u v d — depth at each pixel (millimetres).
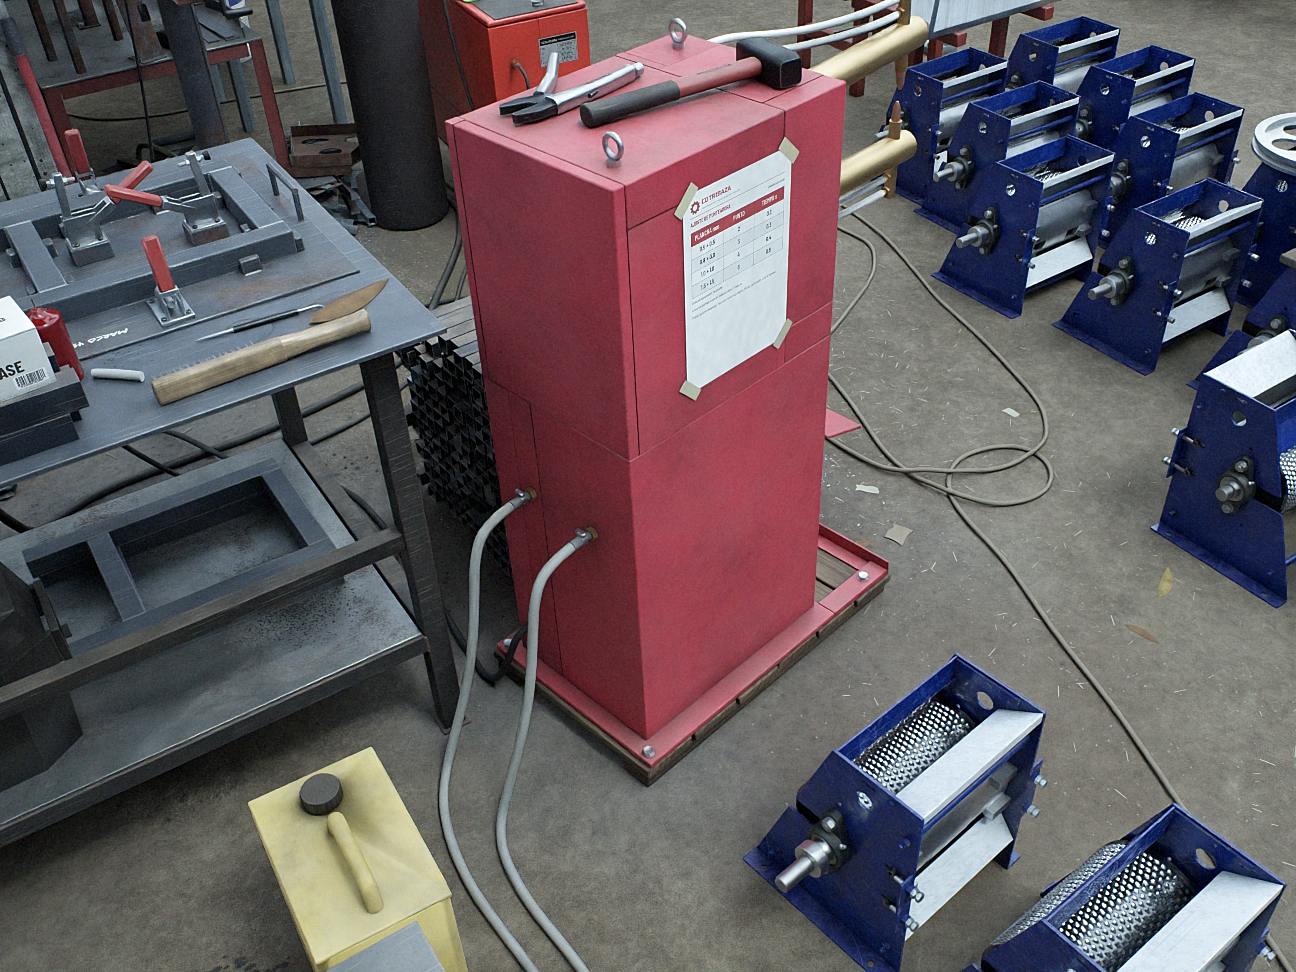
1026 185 2988
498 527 2442
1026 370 2979
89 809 2079
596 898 1908
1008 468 2689
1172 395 2874
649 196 1494
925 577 2434
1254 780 2028
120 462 2839
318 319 1681
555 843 1989
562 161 1513
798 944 1834
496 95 3304
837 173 1754
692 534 1890
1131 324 2954
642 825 2009
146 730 1892
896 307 3229
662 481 1772
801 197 1717
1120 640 2282
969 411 2858
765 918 1869
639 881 1928
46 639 1769
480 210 1667
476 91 3433
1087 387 2913
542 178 1532
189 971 1840
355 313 1646
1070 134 3412
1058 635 2284
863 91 4338
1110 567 2434
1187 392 2881
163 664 1999
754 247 1687
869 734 1698
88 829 2047
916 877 1769
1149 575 2412
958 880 1807
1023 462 2703
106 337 1669
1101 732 2118
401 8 3305
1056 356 3020
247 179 2047
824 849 1724
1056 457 2712
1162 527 2513
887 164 2039
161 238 1893
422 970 958
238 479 2248
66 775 1830
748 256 1686
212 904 1927
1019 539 2509
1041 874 1909
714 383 1760
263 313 1713
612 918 1880
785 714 2178
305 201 1984
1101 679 2210
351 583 2131
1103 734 2114
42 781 1823
